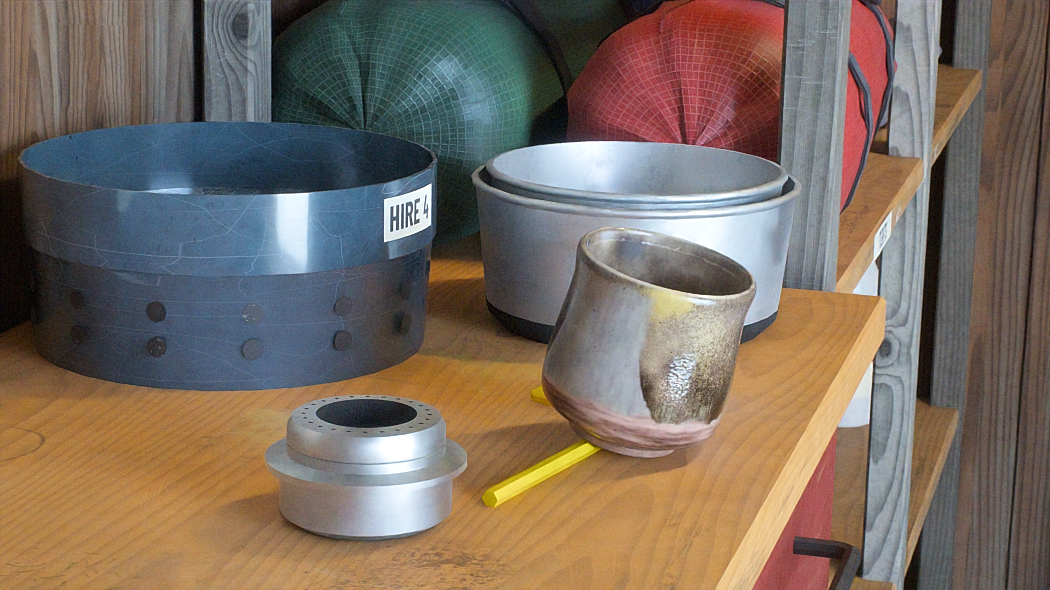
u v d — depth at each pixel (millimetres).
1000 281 2610
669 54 1459
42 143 1259
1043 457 2635
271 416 1116
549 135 1574
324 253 1151
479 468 1044
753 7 1523
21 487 1004
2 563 913
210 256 1134
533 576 912
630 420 1034
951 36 2561
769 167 1316
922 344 2645
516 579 909
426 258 1230
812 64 1390
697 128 1454
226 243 1133
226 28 1488
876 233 1665
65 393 1146
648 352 1026
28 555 922
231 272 1137
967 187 2536
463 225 1528
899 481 2031
